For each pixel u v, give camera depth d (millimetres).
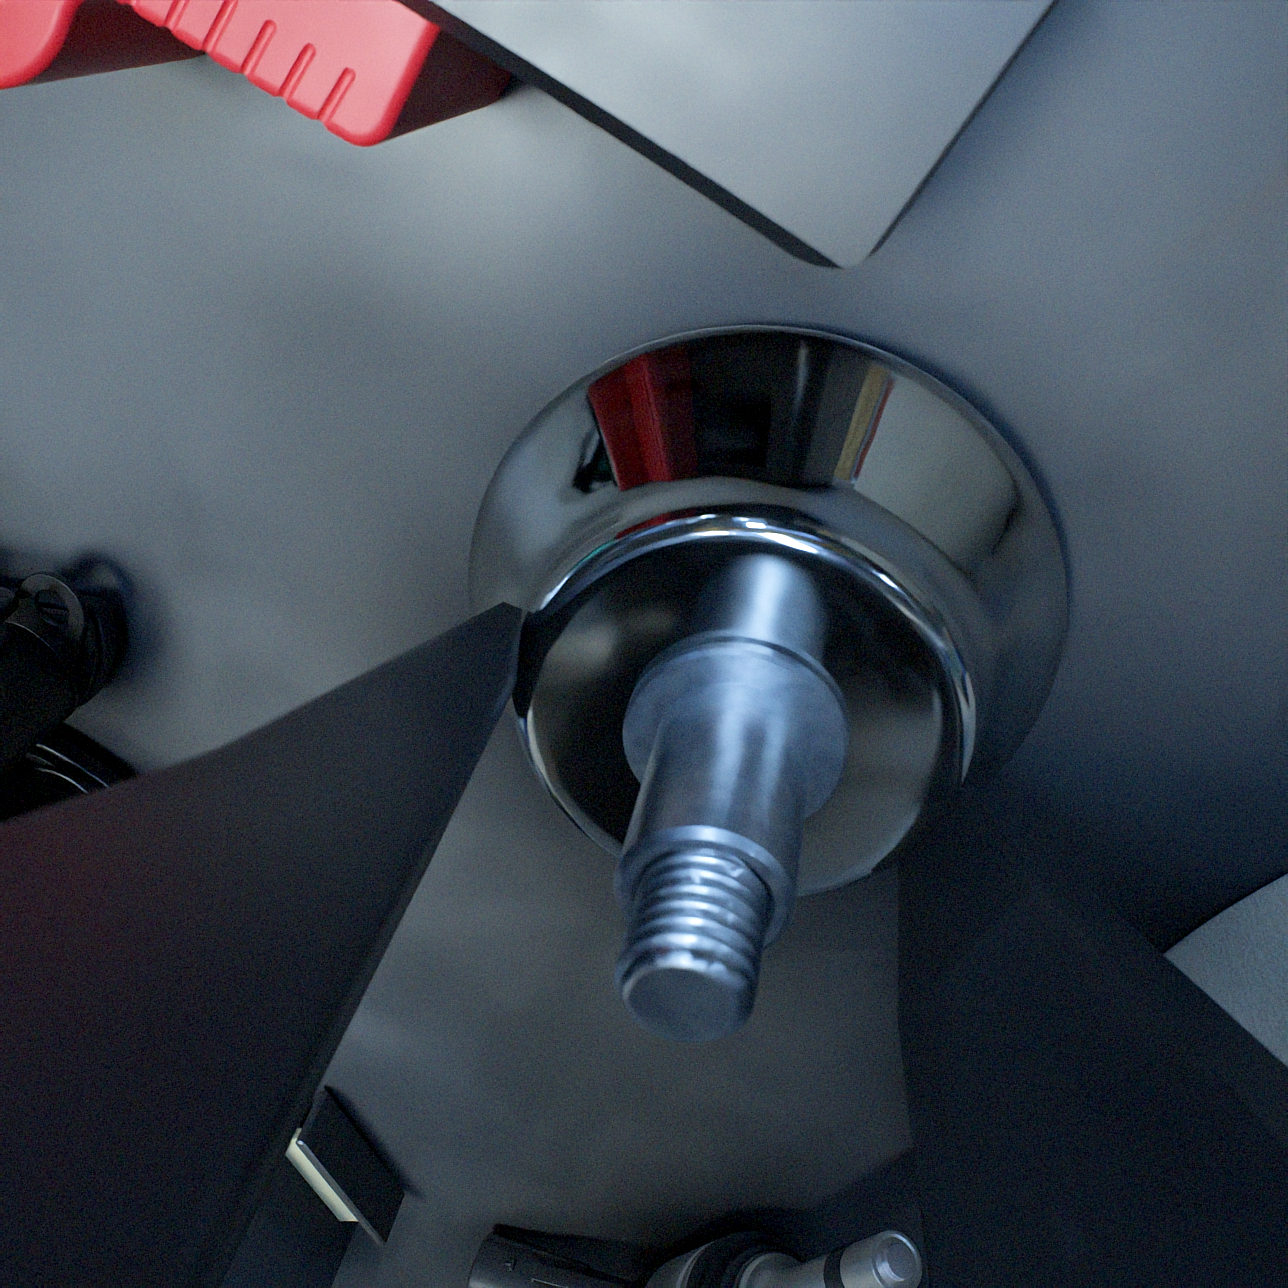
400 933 129
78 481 105
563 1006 131
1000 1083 74
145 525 106
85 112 87
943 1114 79
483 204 85
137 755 123
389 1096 147
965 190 79
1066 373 84
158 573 109
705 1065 132
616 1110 139
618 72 56
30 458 105
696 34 54
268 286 92
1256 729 96
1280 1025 92
